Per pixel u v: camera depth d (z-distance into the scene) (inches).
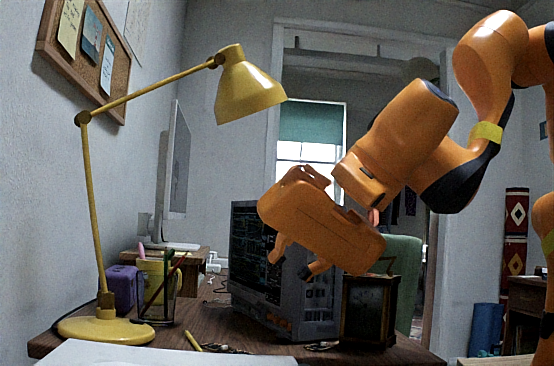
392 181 24.04
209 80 103.50
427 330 117.27
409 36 108.00
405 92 24.18
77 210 37.88
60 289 33.72
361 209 228.22
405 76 171.42
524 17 106.59
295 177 24.08
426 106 23.30
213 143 102.59
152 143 74.61
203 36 104.10
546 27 30.25
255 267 35.13
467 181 25.54
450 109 23.52
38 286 29.11
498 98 28.29
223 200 101.90
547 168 98.29
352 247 26.59
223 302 44.49
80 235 38.95
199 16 104.36
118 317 30.99
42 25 26.12
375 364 25.88
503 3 112.38
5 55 22.07
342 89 231.71
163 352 21.28
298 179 24.00
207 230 101.13
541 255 98.11
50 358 17.75
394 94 234.08
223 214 101.69
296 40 167.72
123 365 18.52
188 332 30.41
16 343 24.70
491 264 106.55
